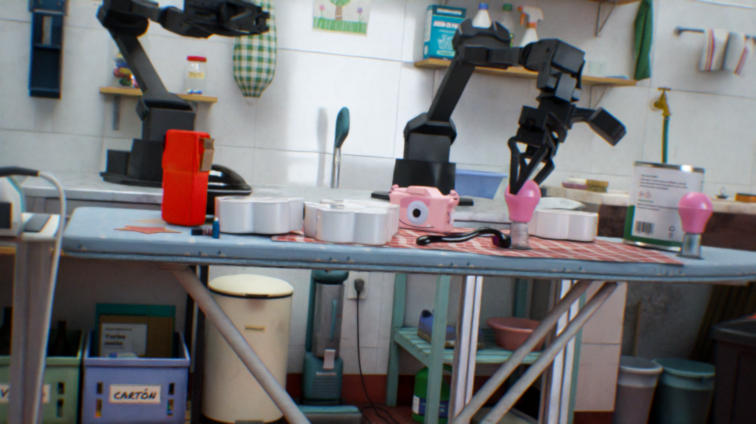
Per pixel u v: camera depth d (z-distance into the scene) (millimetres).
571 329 1427
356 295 3513
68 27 3159
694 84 3804
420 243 1253
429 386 3102
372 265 1186
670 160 3811
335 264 1173
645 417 3459
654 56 3744
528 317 3717
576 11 3636
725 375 3209
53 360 2818
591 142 3710
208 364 3158
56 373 2828
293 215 1256
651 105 3760
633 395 3421
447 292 3071
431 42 3392
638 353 3865
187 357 2954
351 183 3472
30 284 1473
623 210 3253
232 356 3098
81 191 1479
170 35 3248
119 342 3247
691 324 3917
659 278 1302
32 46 3080
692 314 3913
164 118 1717
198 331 2906
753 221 3401
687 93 3800
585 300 3311
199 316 2902
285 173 3403
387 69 3463
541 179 1350
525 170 1283
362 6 3412
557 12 3616
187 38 3265
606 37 3680
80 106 3195
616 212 3250
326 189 2029
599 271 1267
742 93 3867
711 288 3924
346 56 3418
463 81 1749
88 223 1217
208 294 1315
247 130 3352
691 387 3486
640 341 3862
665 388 3538
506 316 3692
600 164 3731
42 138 3174
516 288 3667
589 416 3364
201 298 1308
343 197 1803
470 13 3524
